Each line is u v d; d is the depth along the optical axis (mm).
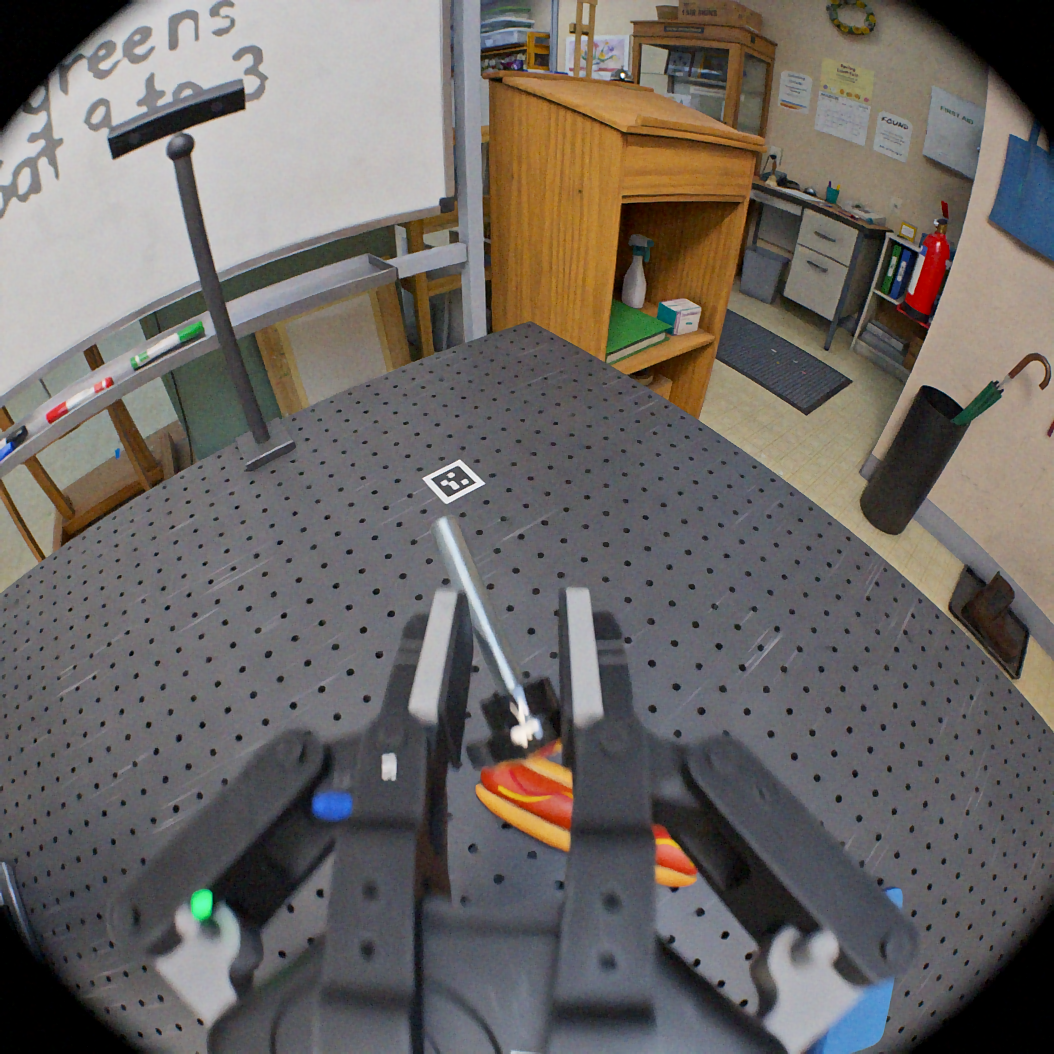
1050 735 249
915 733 287
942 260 952
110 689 303
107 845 215
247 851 59
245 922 55
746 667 340
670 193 814
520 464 484
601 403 556
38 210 304
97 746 267
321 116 502
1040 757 238
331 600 377
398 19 435
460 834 264
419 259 773
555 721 106
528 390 571
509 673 122
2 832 179
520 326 685
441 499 452
